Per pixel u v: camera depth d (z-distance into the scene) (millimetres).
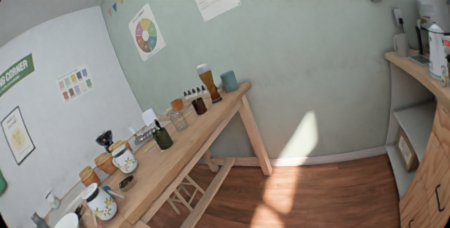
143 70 1704
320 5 730
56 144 1020
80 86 1384
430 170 189
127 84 1977
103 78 1671
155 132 708
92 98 1520
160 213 1394
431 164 192
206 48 1231
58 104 1110
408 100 609
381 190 655
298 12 819
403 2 362
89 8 1402
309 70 969
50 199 386
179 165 556
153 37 1407
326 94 984
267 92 1189
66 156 1104
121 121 1834
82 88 1407
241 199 1286
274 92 1164
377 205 587
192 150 624
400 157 650
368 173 858
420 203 185
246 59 1137
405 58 437
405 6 366
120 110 1844
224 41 1139
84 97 1426
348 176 965
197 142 655
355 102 895
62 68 1161
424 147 333
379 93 766
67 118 1201
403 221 272
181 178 630
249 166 1660
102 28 1636
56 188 862
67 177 1041
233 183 1514
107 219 322
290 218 920
